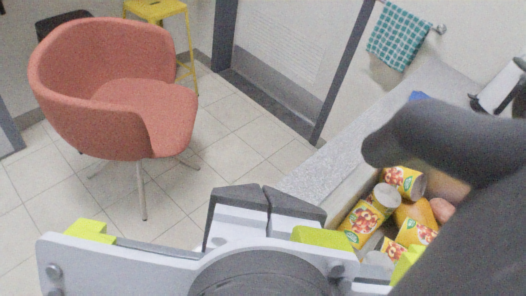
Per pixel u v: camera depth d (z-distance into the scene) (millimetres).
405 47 1249
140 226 1393
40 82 848
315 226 133
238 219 124
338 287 104
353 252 108
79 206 1370
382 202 727
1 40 1194
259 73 2237
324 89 1941
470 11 1081
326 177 640
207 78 2248
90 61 1212
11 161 1410
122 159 1105
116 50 1280
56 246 89
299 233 112
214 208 130
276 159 1881
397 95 939
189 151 1759
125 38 1252
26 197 1316
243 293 78
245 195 137
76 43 1100
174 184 1591
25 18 1229
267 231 134
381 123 816
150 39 1271
